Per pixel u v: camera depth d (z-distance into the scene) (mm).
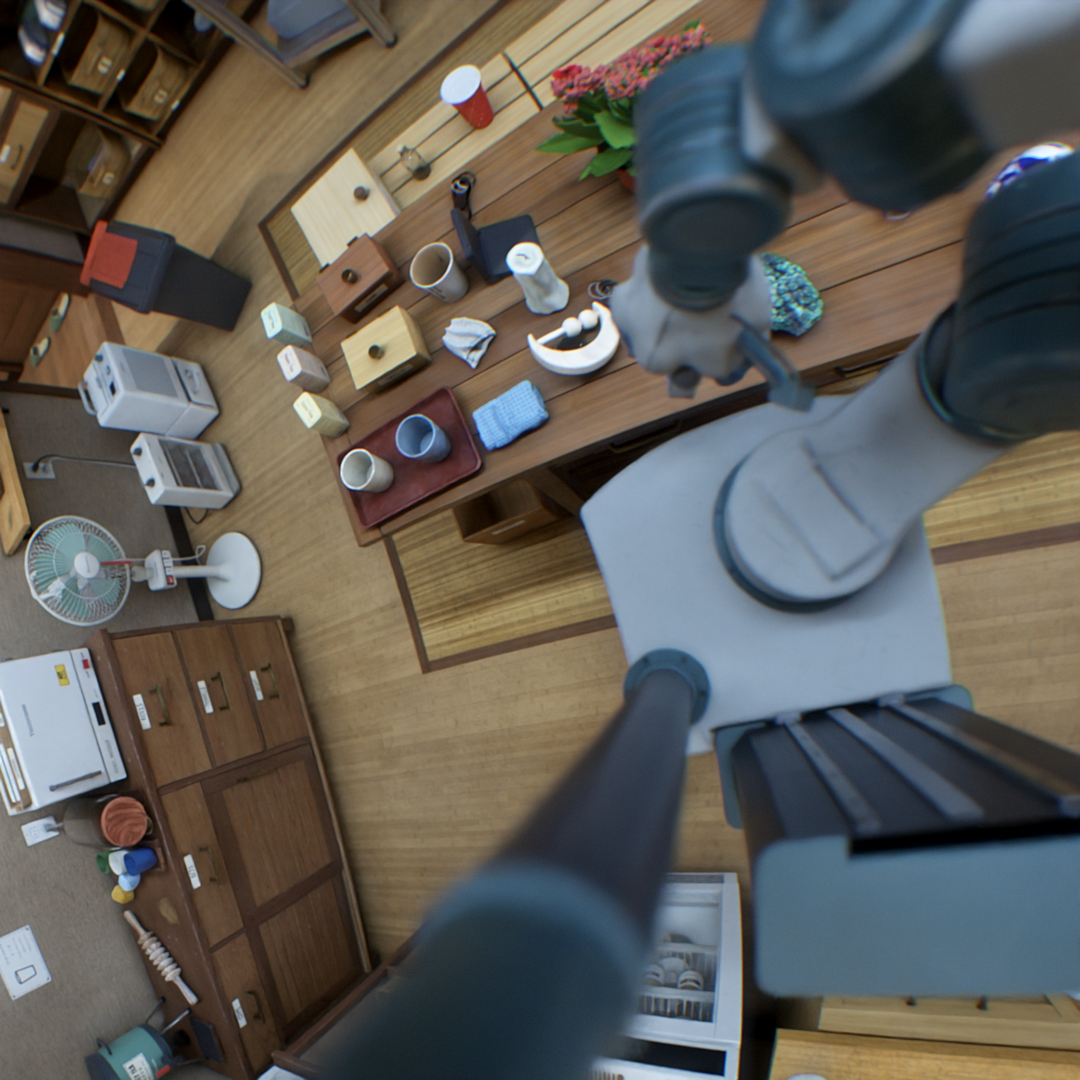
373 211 634
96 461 1694
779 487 232
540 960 75
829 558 224
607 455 806
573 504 844
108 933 1808
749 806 261
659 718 209
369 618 1621
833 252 198
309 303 669
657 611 393
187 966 1621
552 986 71
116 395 1431
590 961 77
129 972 1854
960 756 149
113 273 1178
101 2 608
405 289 557
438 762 1629
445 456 642
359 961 2061
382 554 1493
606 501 386
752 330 153
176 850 1486
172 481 1602
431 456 627
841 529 210
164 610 1996
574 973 74
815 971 176
